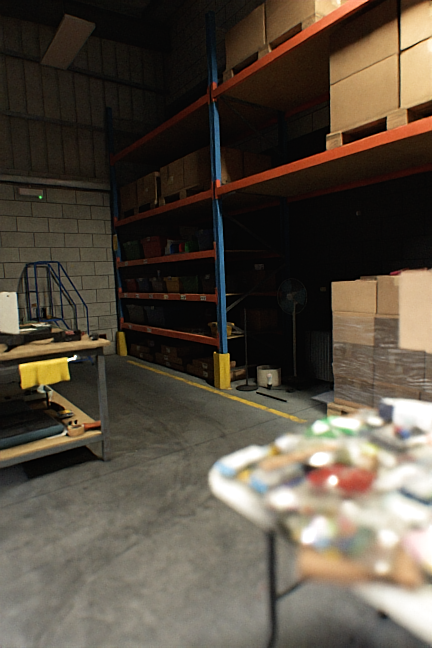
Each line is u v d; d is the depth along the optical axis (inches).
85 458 114.21
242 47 154.94
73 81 254.65
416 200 154.18
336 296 131.68
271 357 227.76
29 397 137.67
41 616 60.11
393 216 162.33
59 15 235.71
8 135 235.29
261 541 75.58
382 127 119.46
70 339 111.25
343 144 123.92
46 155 248.32
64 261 250.65
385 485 37.53
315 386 177.41
